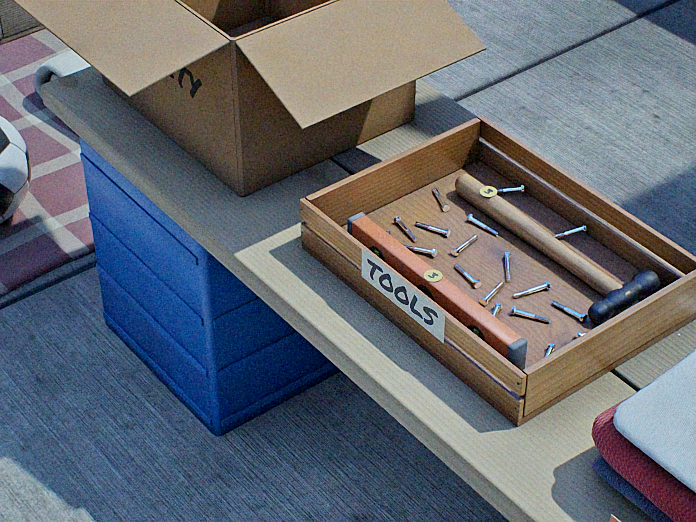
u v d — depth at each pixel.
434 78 2.966
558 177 1.871
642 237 1.786
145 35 1.830
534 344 1.714
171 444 2.198
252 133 1.902
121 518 2.089
